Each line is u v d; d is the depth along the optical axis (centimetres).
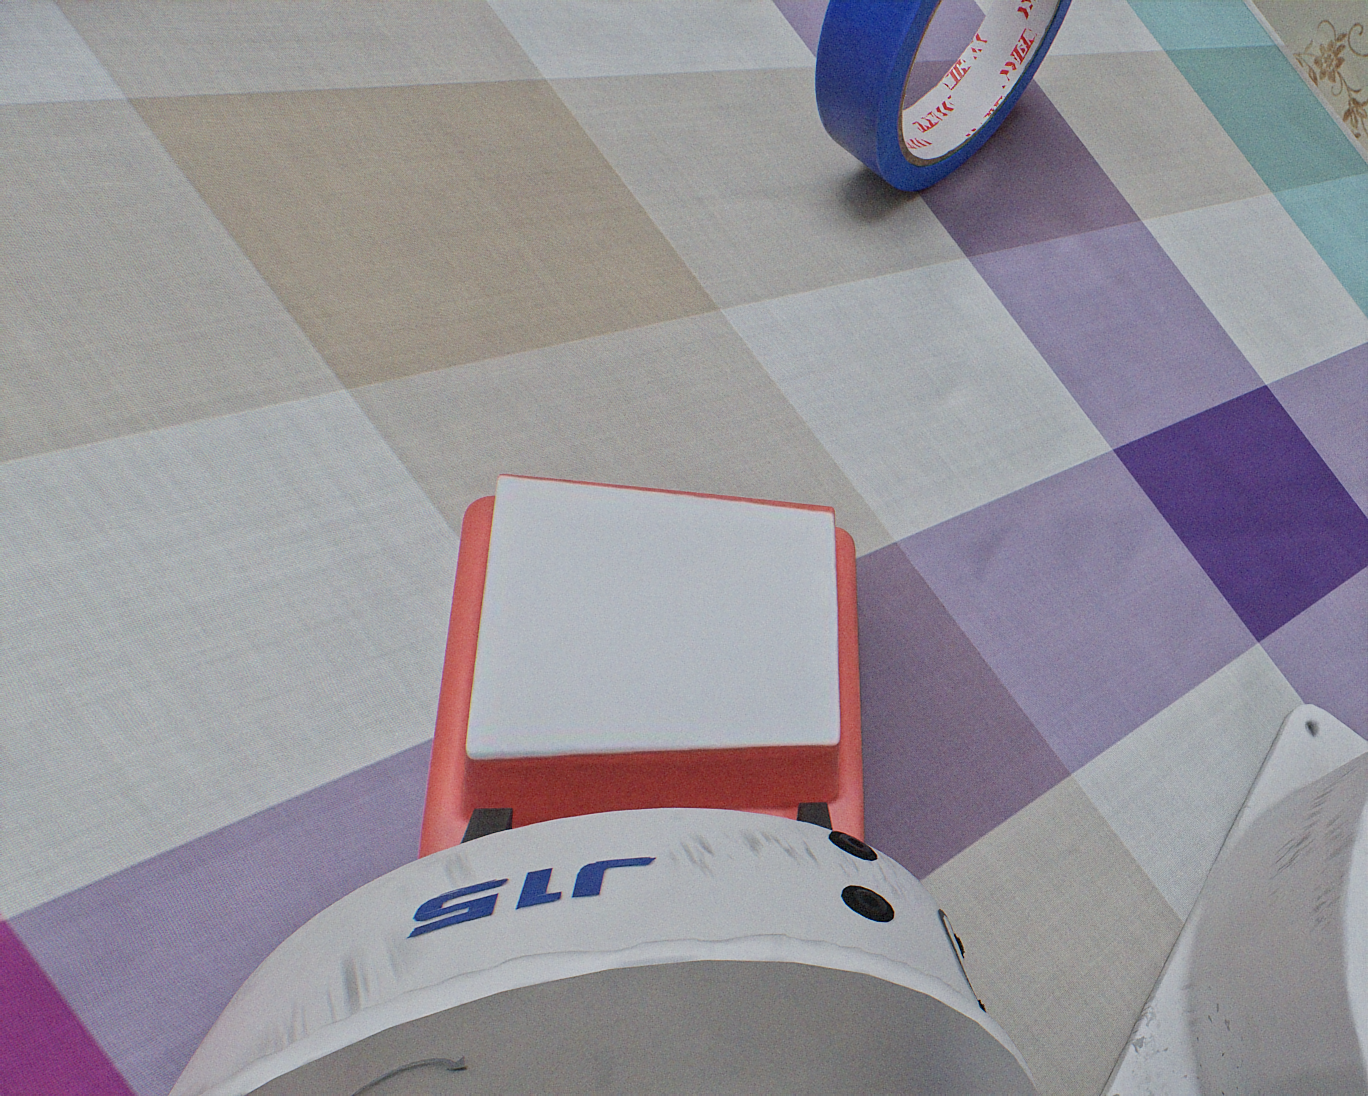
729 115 26.5
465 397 20.1
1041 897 22.3
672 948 7.8
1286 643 29.4
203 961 15.0
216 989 14.9
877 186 28.2
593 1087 6.4
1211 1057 21.2
